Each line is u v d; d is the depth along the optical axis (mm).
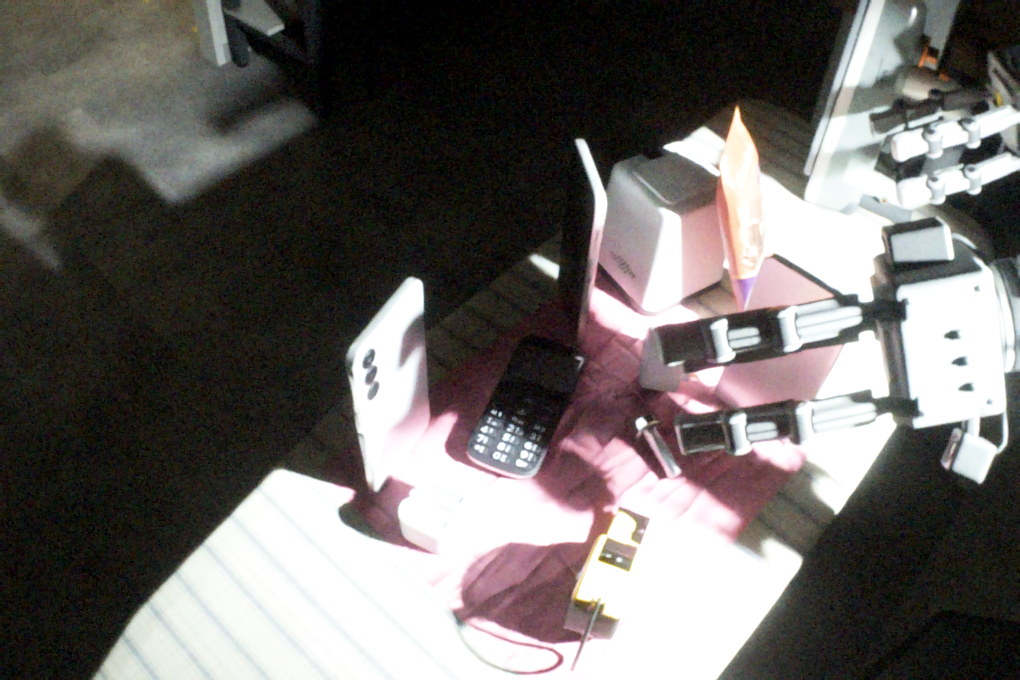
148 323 1850
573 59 2609
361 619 549
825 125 764
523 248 2038
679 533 597
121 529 1515
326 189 2160
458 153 2270
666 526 601
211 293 1915
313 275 1960
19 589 1411
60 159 2246
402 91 2461
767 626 1438
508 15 2786
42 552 1467
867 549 1538
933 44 807
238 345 1818
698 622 554
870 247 804
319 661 528
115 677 508
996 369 387
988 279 377
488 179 2202
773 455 642
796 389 604
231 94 2447
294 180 2182
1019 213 1892
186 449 1640
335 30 2699
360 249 2020
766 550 590
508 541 590
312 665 526
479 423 638
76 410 1687
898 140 612
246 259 1989
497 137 2322
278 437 1669
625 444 646
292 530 590
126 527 1518
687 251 691
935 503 1604
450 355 698
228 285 1933
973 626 1161
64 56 2635
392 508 604
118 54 2625
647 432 634
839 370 700
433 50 2619
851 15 1239
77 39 2711
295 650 532
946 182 640
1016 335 391
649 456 639
